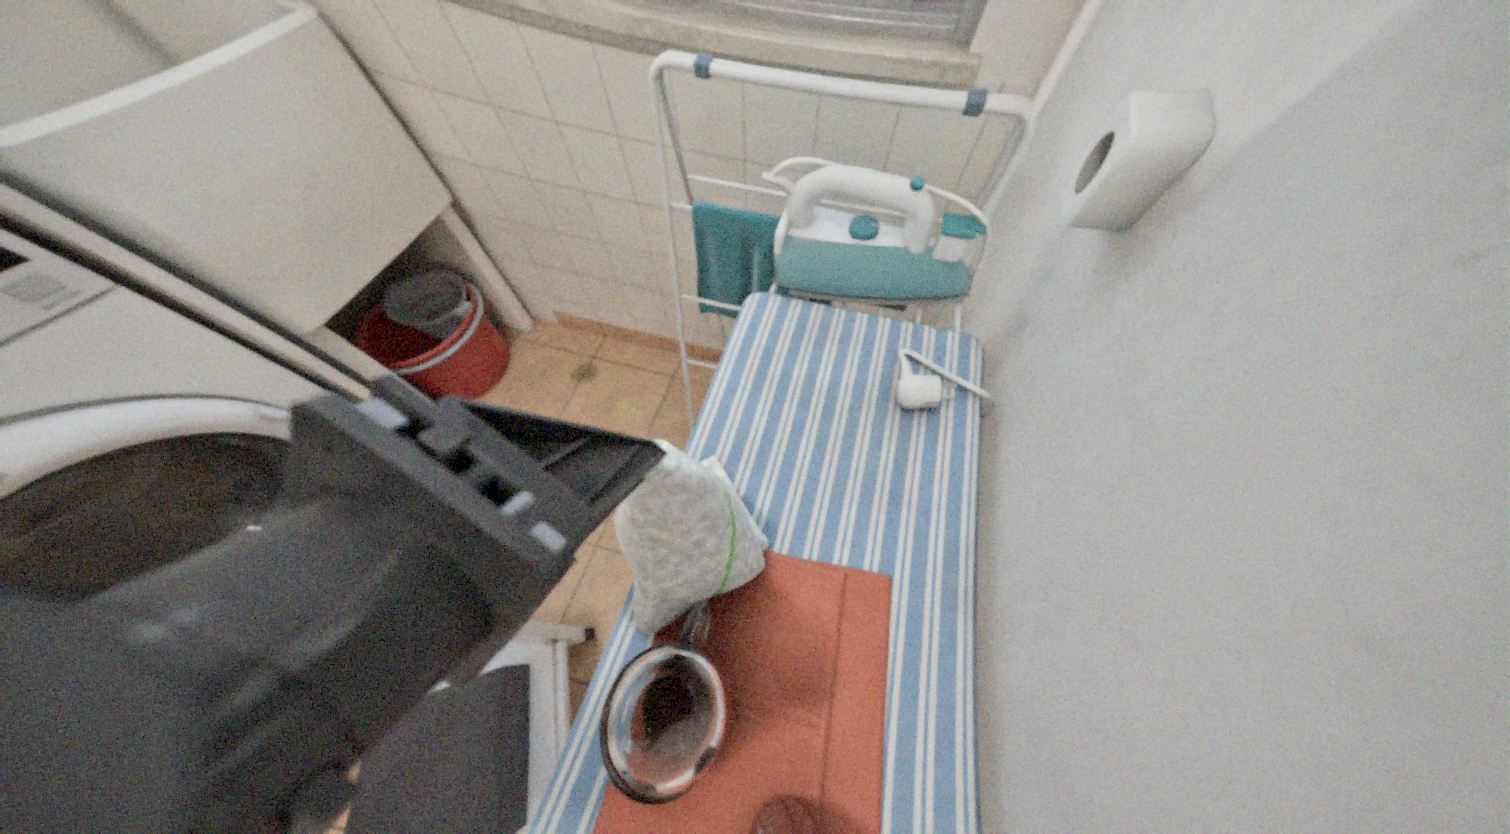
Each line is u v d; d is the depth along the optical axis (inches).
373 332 53.52
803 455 18.38
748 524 14.72
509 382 61.62
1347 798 7.17
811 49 28.83
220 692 3.51
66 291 28.73
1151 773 9.57
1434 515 6.94
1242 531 8.81
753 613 15.31
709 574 12.82
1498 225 7.44
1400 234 8.26
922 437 18.81
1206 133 12.63
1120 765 10.22
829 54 28.79
